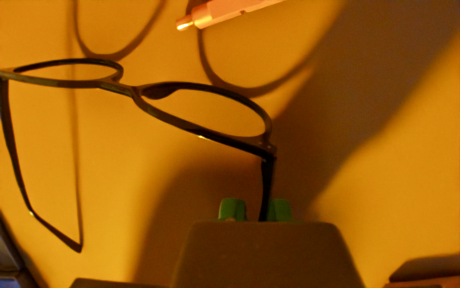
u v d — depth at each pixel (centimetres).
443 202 15.2
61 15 18.7
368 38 14.2
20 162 23.8
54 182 23.1
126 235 22.4
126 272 23.6
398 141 15.1
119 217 22.0
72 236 24.4
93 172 21.5
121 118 19.5
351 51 14.6
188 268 5.8
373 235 16.9
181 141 18.7
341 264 5.9
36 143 22.5
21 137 22.9
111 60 18.5
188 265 5.9
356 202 16.6
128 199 21.3
